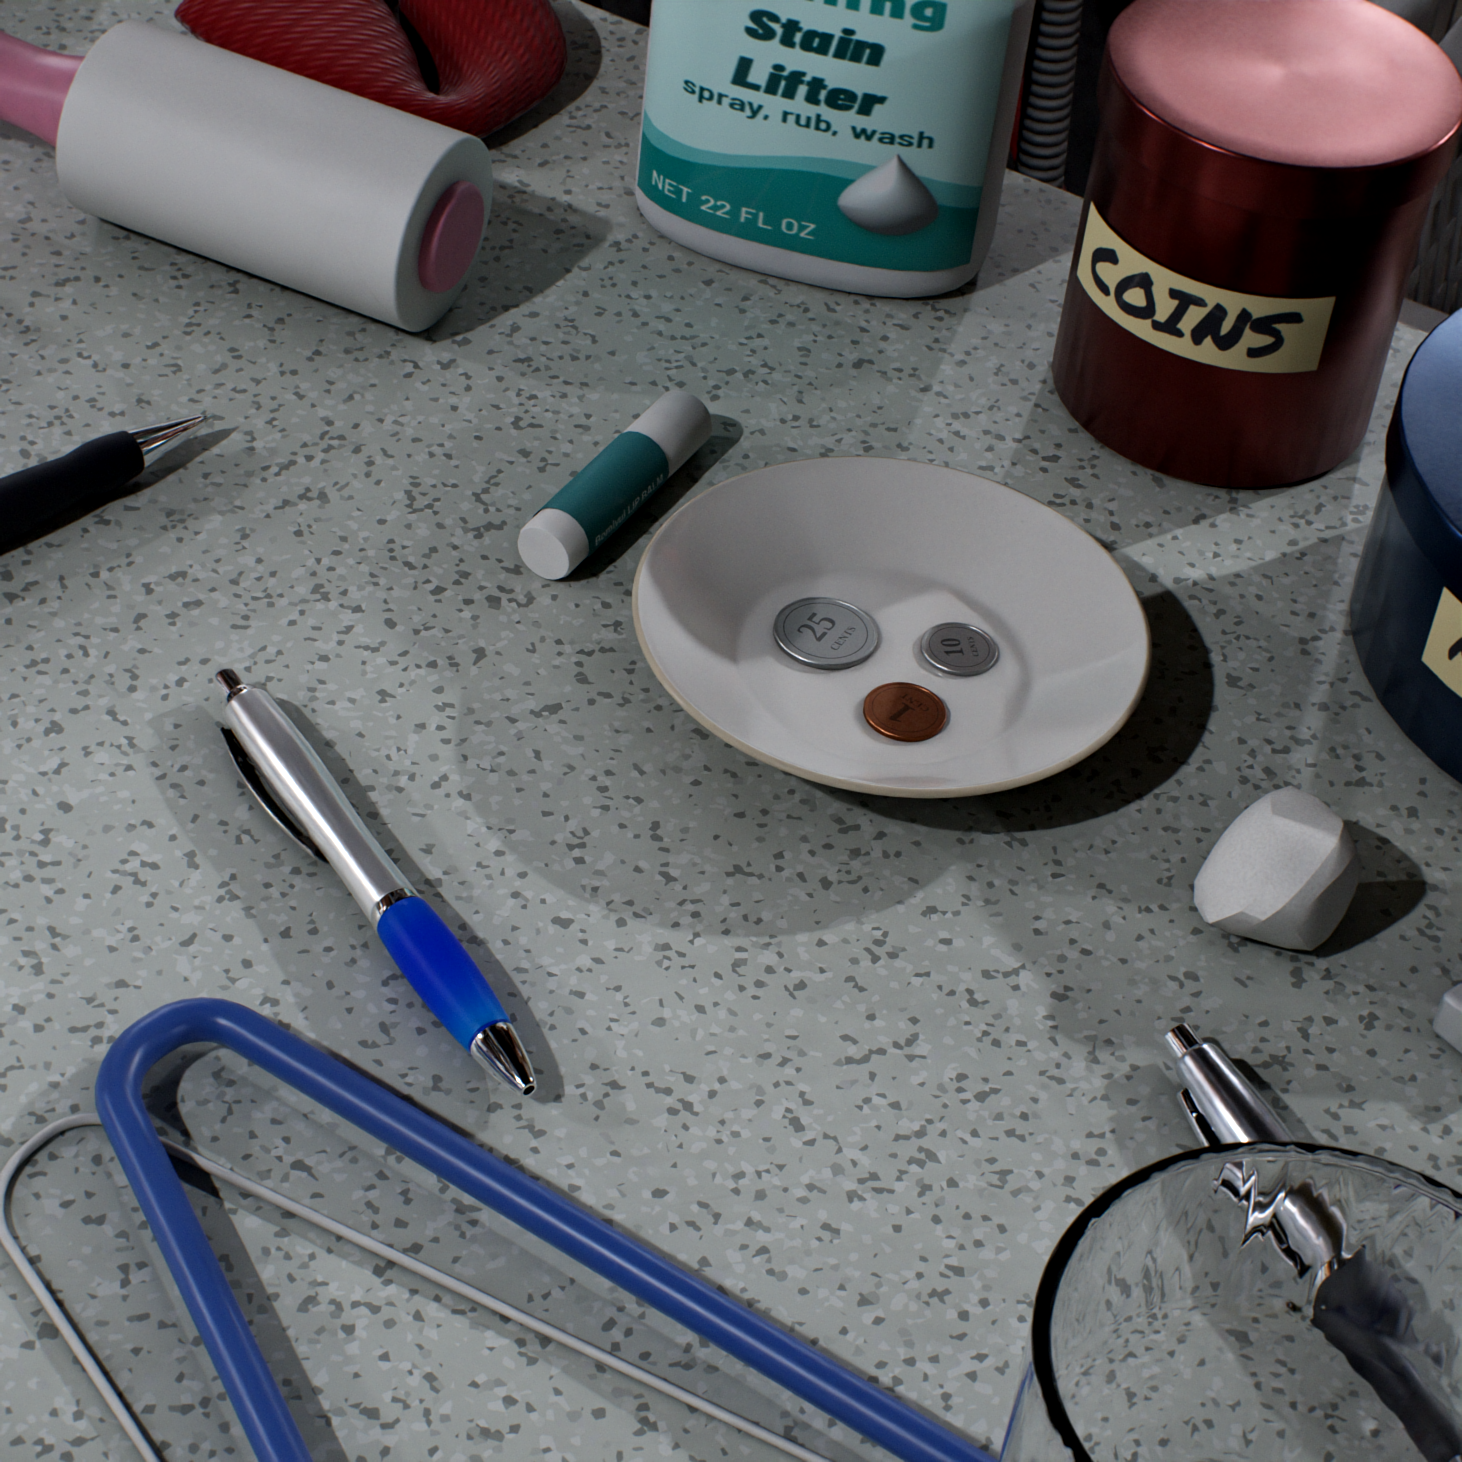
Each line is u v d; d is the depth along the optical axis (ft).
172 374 2.792
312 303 2.883
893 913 2.409
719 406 2.831
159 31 2.869
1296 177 2.596
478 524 2.686
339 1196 2.172
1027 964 2.385
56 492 2.613
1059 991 2.368
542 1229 2.133
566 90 3.171
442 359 2.842
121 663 2.526
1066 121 6.012
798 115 2.851
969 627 2.603
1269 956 2.414
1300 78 2.688
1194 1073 2.280
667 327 2.907
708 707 2.457
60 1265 2.111
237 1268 2.122
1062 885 2.447
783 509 2.648
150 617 2.567
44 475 2.612
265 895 2.363
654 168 2.955
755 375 2.868
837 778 2.397
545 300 2.919
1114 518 2.771
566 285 2.939
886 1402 2.047
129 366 2.794
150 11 3.203
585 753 2.502
